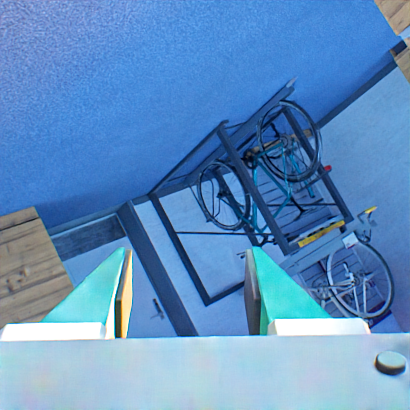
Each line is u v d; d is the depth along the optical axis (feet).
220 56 14.404
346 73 21.439
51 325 0.524
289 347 0.473
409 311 24.861
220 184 21.975
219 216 23.188
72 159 15.347
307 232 23.803
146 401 0.412
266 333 0.585
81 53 11.039
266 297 0.612
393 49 21.596
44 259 16.345
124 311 0.638
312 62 18.379
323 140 25.934
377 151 24.380
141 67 12.780
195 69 14.324
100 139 15.129
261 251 0.716
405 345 0.482
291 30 15.252
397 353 0.461
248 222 21.099
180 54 13.192
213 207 21.977
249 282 0.676
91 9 9.978
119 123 14.849
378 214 24.912
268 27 14.348
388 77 23.455
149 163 18.922
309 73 19.203
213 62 14.505
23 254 16.121
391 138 23.874
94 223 21.291
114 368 0.442
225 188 23.629
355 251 25.970
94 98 12.933
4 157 13.220
